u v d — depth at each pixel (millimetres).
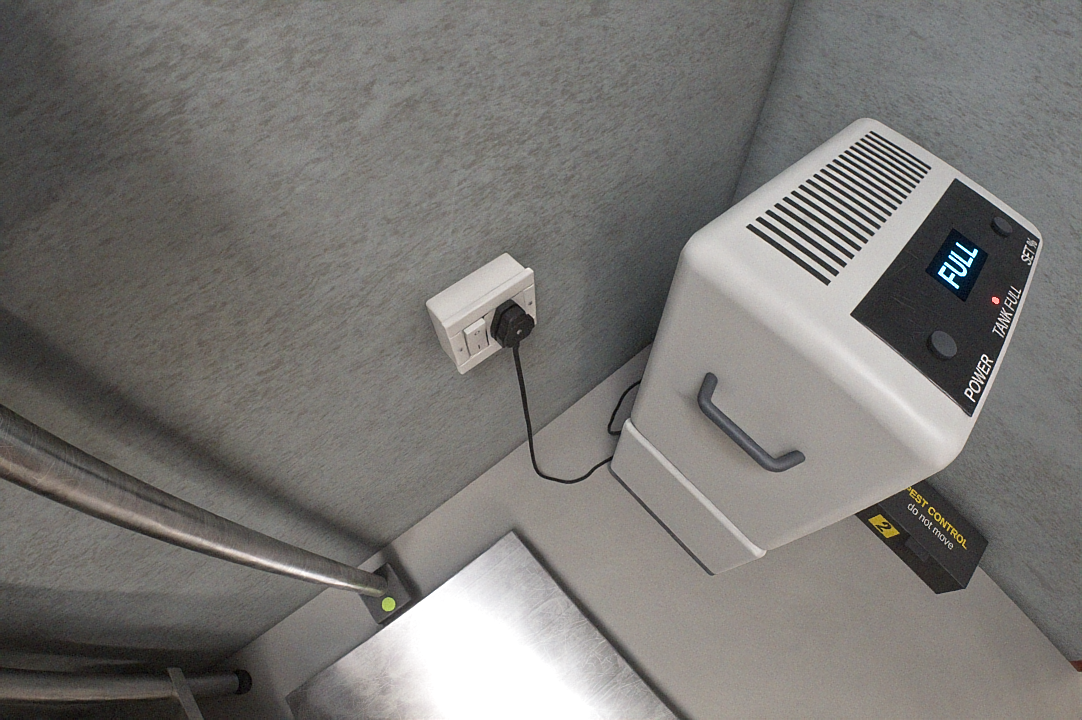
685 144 538
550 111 367
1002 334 276
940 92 400
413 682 595
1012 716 515
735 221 341
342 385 427
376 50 243
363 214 320
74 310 212
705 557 660
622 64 379
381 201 323
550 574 740
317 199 287
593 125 412
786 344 305
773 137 621
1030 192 372
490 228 420
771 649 651
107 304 226
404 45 252
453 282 437
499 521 791
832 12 443
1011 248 325
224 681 576
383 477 599
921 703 566
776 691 614
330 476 513
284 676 646
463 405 613
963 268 311
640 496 737
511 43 298
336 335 380
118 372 256
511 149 370
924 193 364
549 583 671
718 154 611
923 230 335
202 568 454
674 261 763
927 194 363
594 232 540
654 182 552
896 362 269
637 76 402
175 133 199
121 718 435
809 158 392
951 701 557
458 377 558
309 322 351
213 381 319
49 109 147
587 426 882
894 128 471
